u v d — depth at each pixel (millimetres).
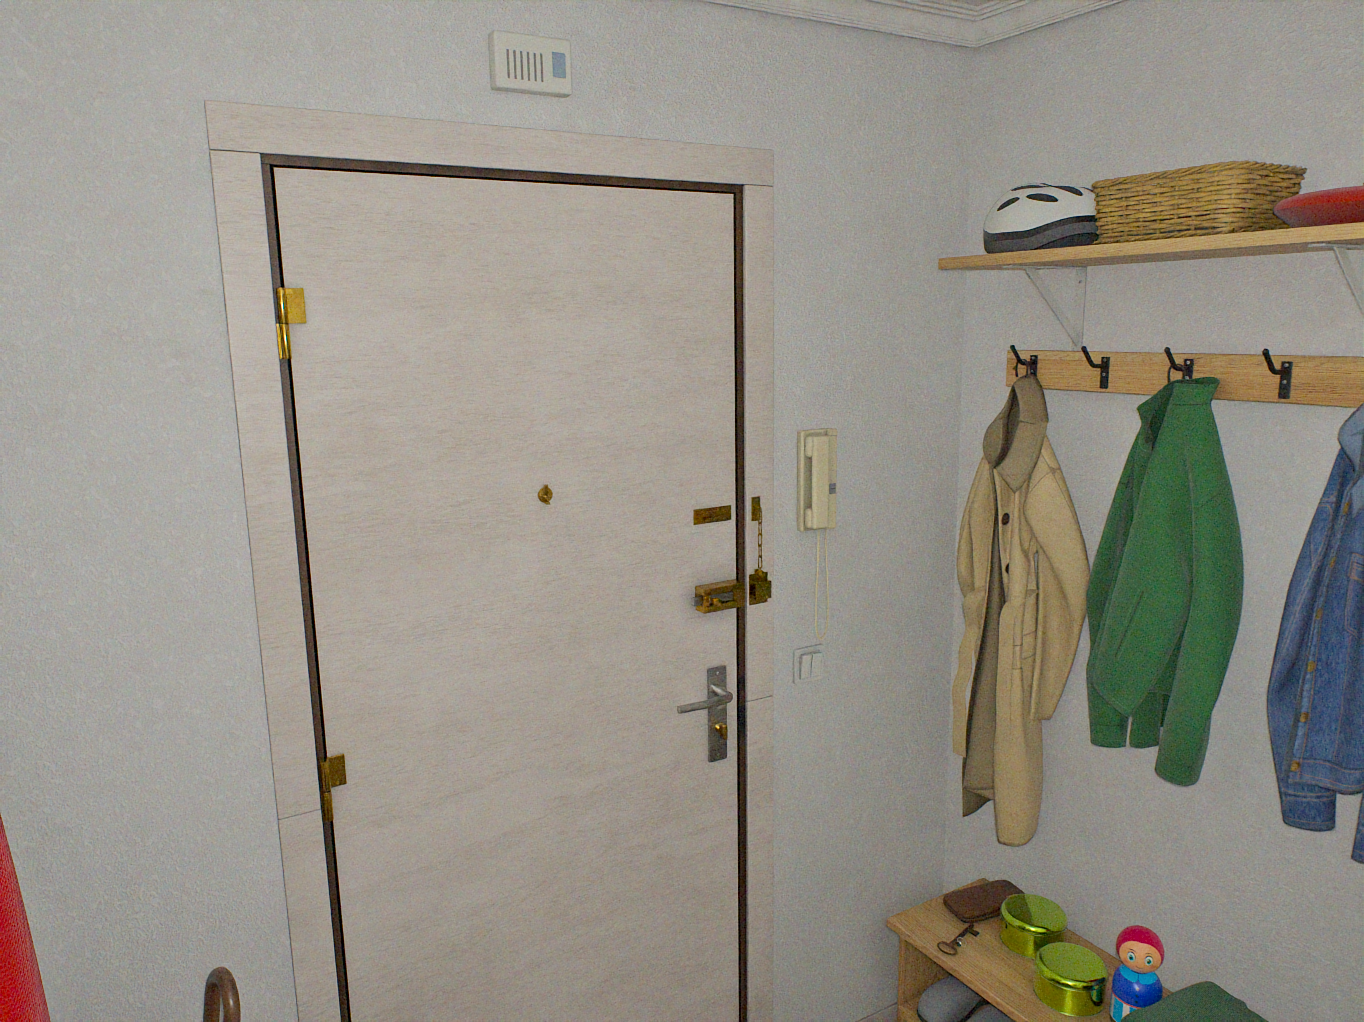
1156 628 1795
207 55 1450
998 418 2105
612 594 1944
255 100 1491
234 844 1644
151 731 1552
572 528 1877
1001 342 2226
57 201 1384
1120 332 1968
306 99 1526
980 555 2191
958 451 2370
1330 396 1594
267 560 1590
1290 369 1639
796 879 2314
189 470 1523
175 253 1468
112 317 1439
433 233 1660
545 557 1858
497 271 1726
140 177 1430
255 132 1487
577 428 1850
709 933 2206
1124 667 1850
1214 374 1754
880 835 2437
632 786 2039
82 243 1407
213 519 1551
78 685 1490
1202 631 1738
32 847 1492
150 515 1505
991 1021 2160
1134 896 2087
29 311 1387
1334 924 1738
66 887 1525
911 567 2349
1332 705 1582
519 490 1810
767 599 2124
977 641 2270
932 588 2397
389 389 1662
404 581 1727
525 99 1701
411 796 1795
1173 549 1781
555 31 1709
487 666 1832
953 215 2245
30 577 1437
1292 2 1630
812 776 2290
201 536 1546
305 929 1716
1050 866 2273
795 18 1952
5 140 1344
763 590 2089
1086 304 2027
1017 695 2101
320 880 1717
